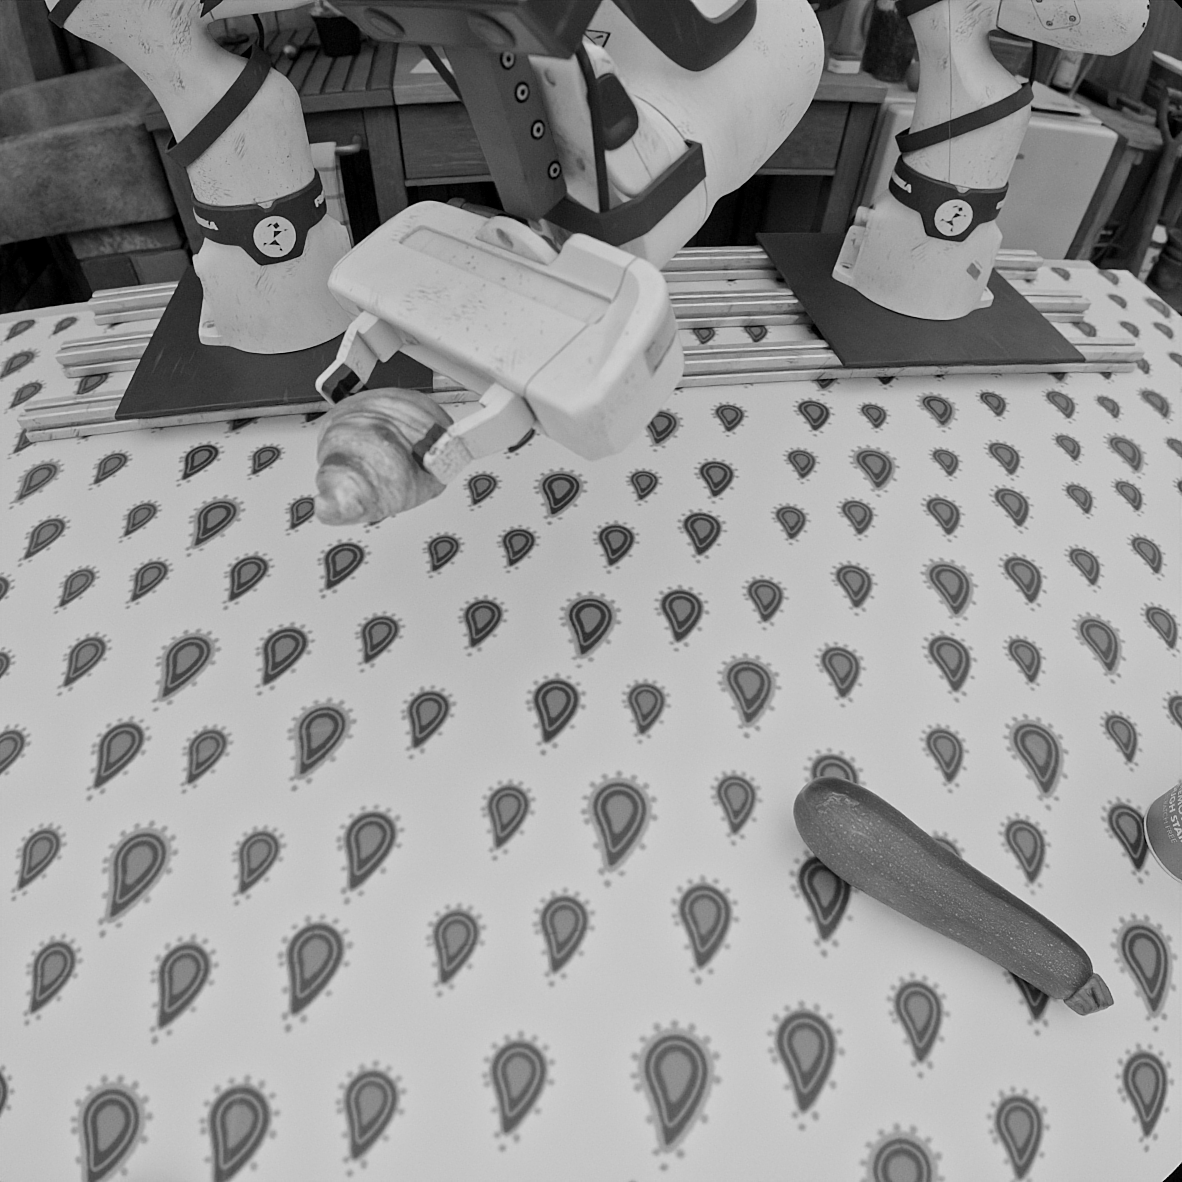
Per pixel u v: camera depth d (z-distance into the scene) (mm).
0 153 1067
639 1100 336
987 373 754
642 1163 318
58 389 702
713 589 549
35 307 1558
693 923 393
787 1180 313
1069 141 1307
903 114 1243
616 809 435
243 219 585
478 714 475
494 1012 362
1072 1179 303
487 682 491
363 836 420
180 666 492
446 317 319
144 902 388
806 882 409
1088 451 676
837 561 571
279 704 475
